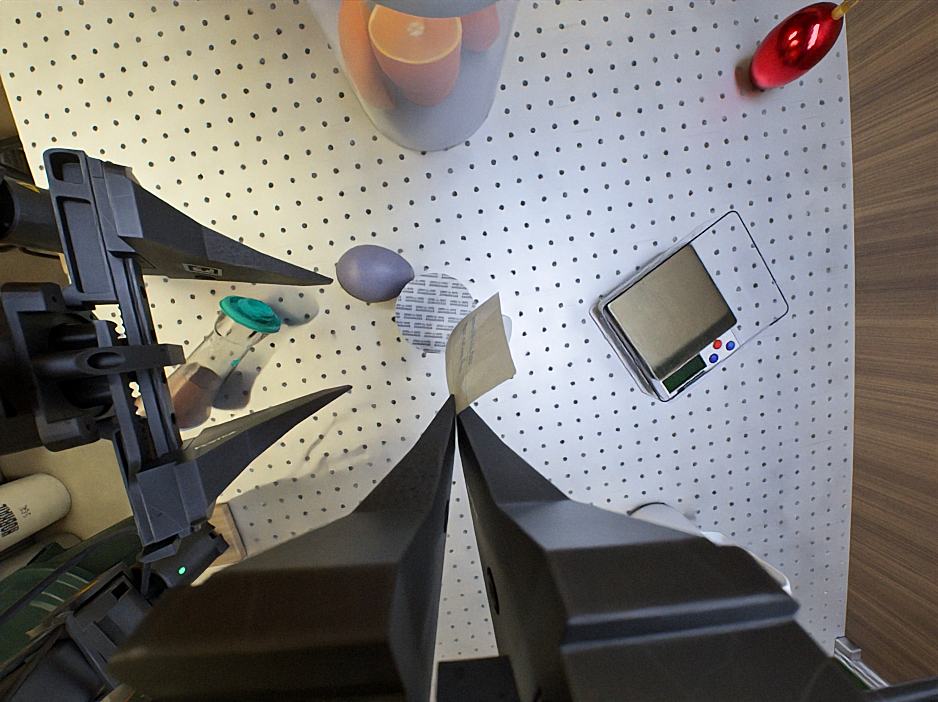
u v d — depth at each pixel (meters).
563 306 0.280
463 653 0.335
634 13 0.245
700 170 0.267
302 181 0.255
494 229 0.267
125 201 0.080
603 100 0.255
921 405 0.258
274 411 0.131
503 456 0.061
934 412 0.251
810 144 0.267
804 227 0.278
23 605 0.110
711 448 0.309
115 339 0.088
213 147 0.248
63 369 0.071
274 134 0.248
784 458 0.314
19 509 0.929
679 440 0.306
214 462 0.096
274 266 0.123
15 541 0.929
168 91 0.240
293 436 0.289
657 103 0.257
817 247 0.281
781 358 0.297
